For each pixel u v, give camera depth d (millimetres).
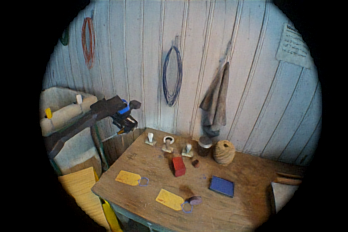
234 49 553
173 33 600
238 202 471
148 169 581
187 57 632
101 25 685
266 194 501
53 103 898
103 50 757
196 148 740
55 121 557
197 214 424
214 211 437
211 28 542
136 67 742
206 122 707
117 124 580
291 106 575
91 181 631
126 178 523
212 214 427
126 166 579
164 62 635
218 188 514
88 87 945
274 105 602
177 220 400
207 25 540
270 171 621
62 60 910
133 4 584
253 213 426
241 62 568
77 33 758
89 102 755
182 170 551
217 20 521
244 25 497
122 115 517
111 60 768
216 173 598
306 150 639
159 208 432
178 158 598
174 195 483
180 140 789
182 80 693
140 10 587
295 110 576
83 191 568
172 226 380
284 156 702
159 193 484
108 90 891
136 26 634
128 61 740
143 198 458
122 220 660
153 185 513
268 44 500
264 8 440
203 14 525
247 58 553
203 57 605
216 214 427
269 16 448
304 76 499
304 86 516
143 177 537
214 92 615
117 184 493
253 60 546
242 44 534
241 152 781
